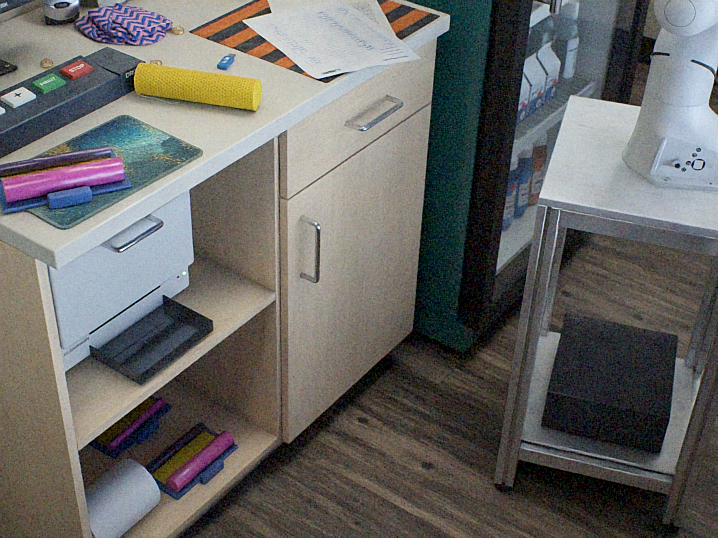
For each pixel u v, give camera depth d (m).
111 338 1.921
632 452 2.250
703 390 2.047
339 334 2.300
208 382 2.348
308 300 2.136
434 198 2.472
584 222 1.916
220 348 2.260
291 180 1.923
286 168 1.899
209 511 2.280
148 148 1.677
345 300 2.264
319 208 2.038
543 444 2.266
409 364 2.665
